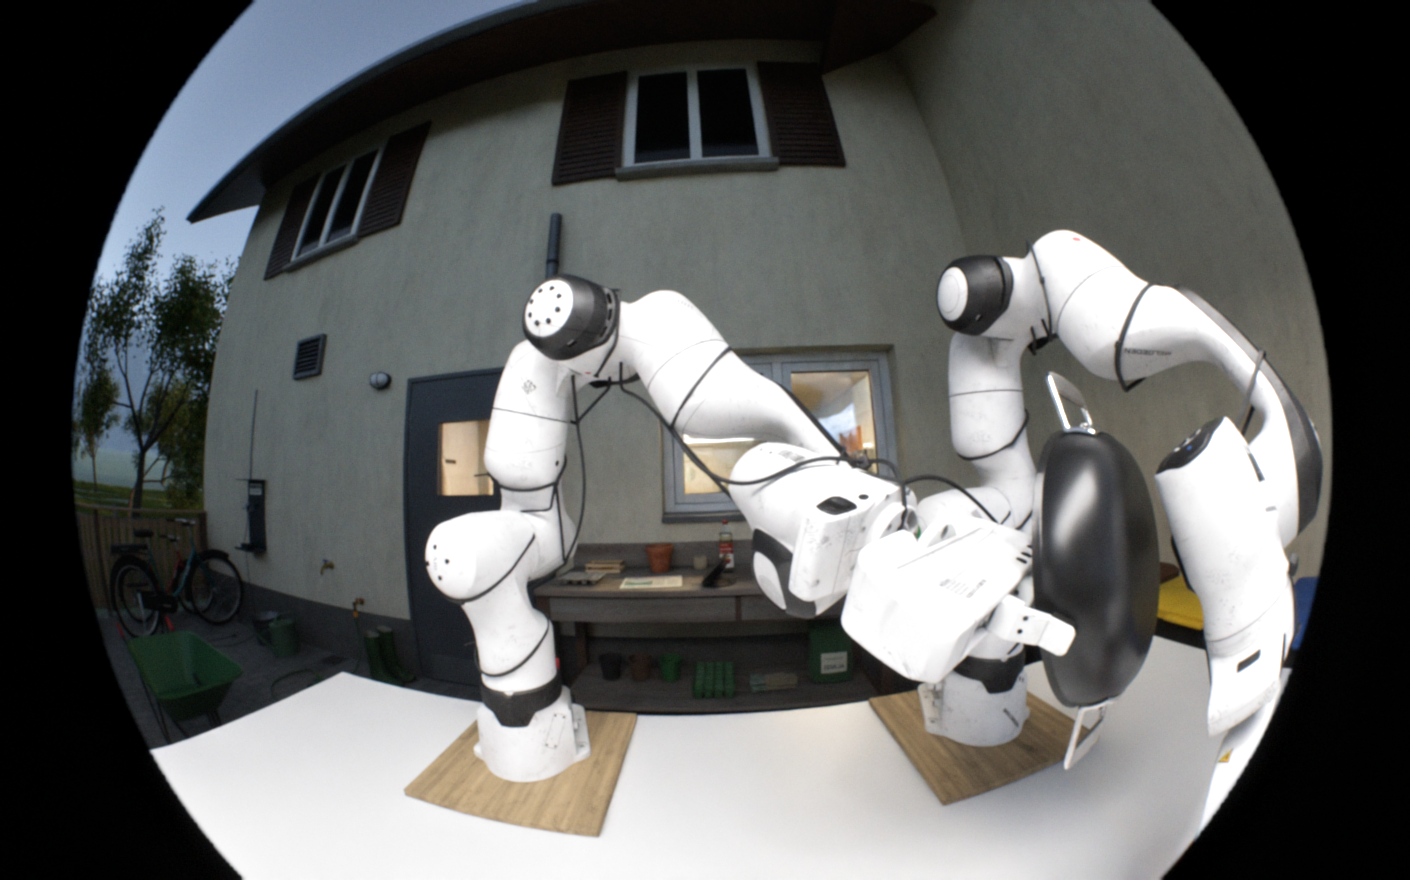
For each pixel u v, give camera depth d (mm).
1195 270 760
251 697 1325
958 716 471
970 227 2274
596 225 2514
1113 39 594
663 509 2364
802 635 2192
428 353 2489
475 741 511
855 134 2506
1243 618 86
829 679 1823
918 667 165
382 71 1920
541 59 2635
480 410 2391
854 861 296
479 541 431
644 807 415
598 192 2543
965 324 436
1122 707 387
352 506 2412
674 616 1732
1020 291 377
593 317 418
